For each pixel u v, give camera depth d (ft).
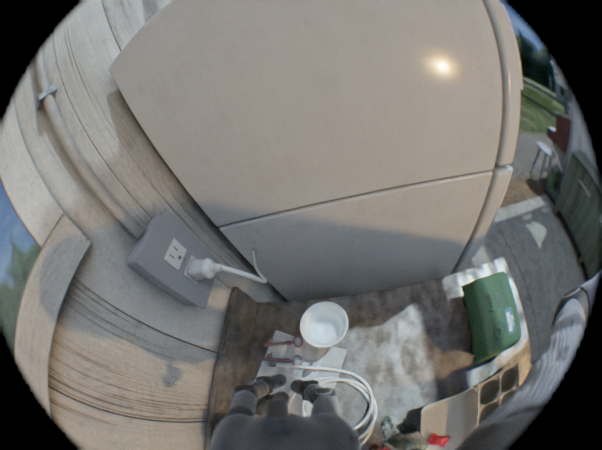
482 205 0.838
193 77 0.530
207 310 1.017
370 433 0.550
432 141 0.646
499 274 0.650
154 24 0.301
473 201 0.829
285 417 0.246
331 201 0.975
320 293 1.790
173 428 0.431
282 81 0.560
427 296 1.006
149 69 0.462
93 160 0.475
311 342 0.889
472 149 0.611
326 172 0.839
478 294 0.672
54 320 0.195
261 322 1.331
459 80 0.408
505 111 0.402
